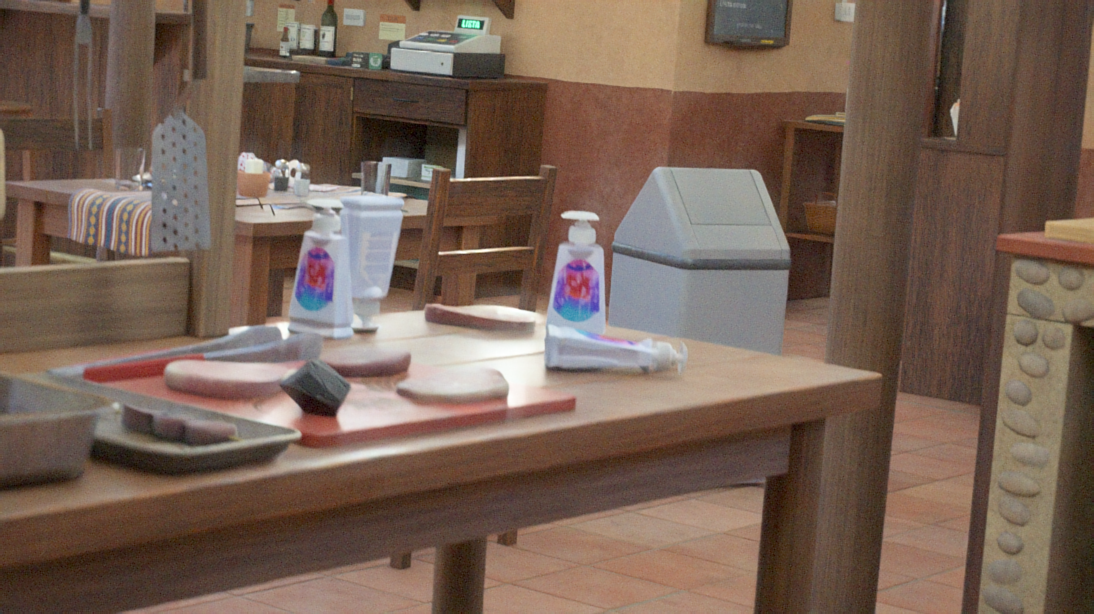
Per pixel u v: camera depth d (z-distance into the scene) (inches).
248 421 87.48
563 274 116.75
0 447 76.48
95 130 255.59
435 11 418.75
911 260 331.15
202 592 84.47
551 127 404.82
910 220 177.34
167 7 459.03
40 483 78.92
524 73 407.66
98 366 97.10
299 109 413.00
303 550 88.29
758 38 404.99
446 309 121.21
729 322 256.09
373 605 201.51
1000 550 159.67
